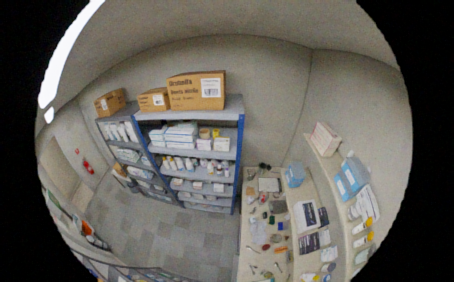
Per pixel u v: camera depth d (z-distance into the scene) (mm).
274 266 565
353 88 357
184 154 983
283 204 1118
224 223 1712
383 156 152
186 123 1064
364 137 310
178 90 702
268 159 1551
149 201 1934
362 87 277
